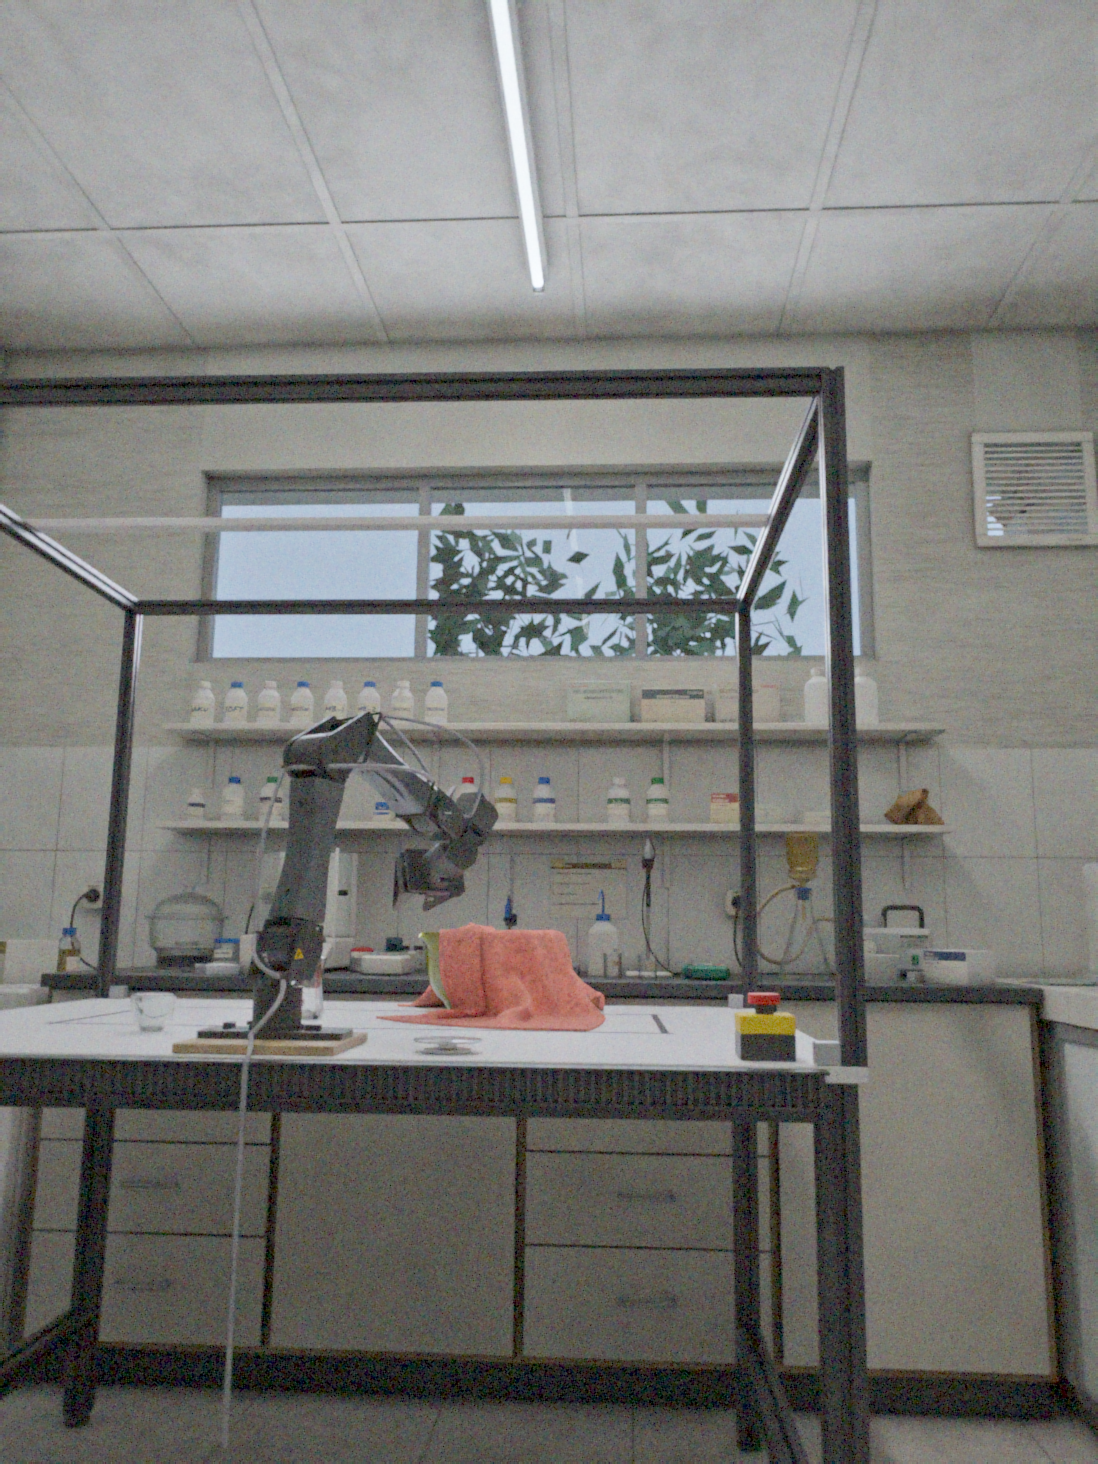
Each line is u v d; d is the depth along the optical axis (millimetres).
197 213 2920
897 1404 2438
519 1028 1825
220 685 3399
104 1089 1383
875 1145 2464
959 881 3168
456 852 1834
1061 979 3009
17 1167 2593
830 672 1452
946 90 2465
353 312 3380
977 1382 2435
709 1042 1658
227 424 3541
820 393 1535
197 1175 2543
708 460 3422
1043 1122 2561
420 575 3492
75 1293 2366
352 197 2849
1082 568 3295
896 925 3159
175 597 3456
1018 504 3365
